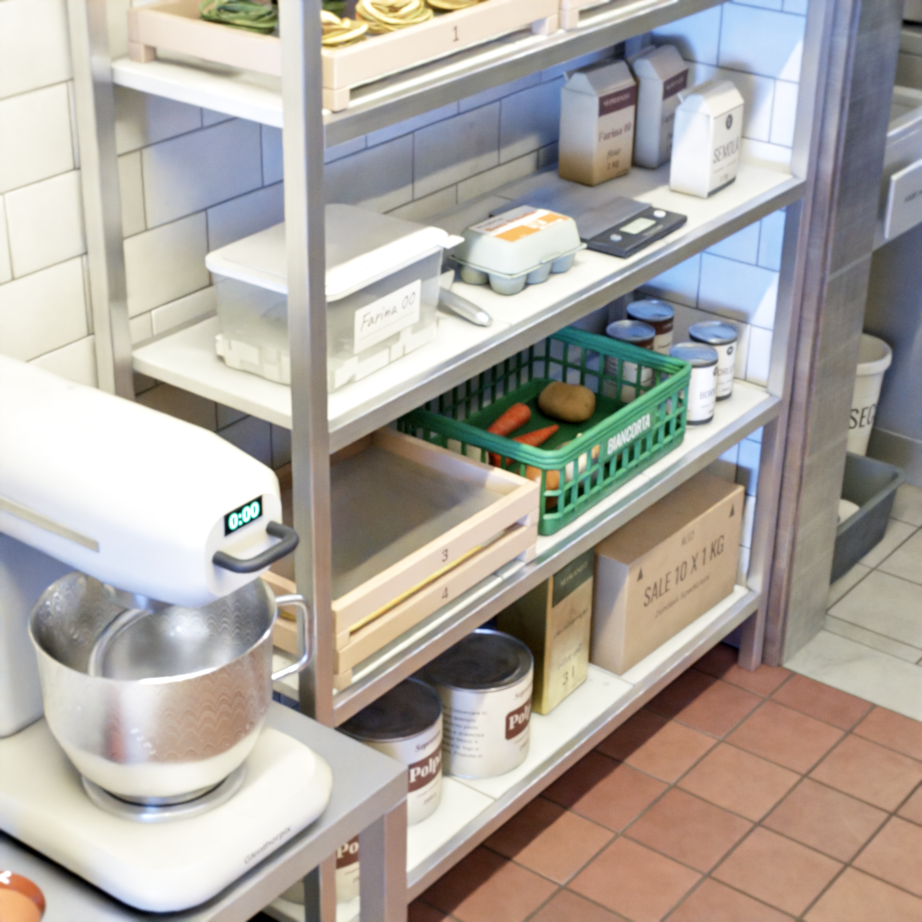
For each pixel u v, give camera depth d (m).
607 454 2.562
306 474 1.994
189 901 1.762
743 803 2.849
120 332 2.121
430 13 2.015
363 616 2.181
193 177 2.206
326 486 2.016
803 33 2.729
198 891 1.762
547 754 2.684
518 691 2.588
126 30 2.052
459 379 2.165
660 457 2.717
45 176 2.021
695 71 2.863
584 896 2.656
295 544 1.673
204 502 1.638
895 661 3.204
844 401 3.052
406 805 2.018
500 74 2.049
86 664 1.907
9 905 1.680
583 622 2.779
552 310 2.297
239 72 1.979
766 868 2.716
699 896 2.659
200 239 2.248
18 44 1.938
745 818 2.819
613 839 2.770
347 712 2.184
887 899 2.661
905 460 3.764
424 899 2.643
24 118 1.974
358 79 1.874
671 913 2.628
